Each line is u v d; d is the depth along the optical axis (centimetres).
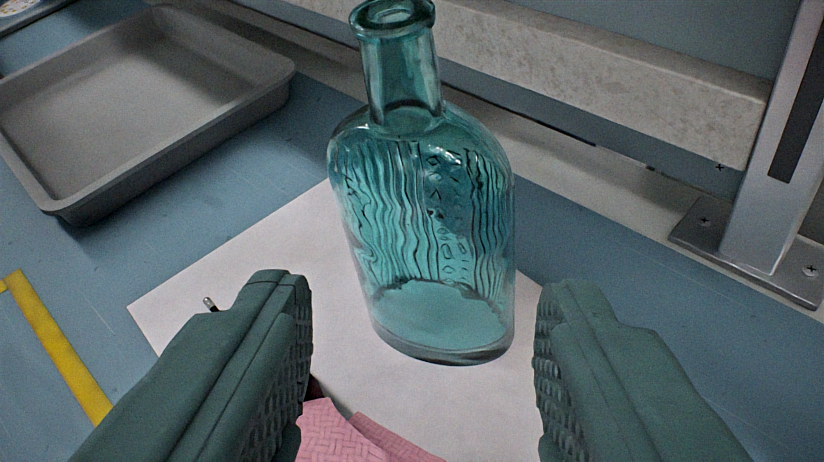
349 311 30.7
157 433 6.6
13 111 49.7
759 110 24.2
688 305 28.5
